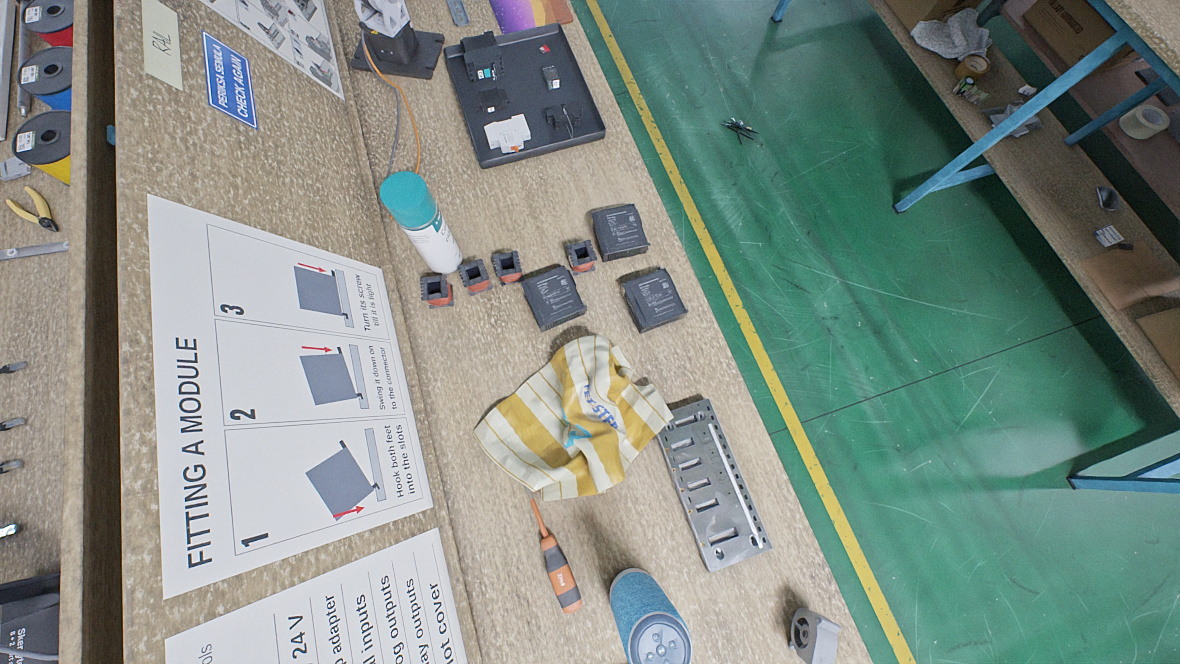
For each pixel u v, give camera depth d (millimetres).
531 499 621
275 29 723
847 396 1500
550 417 660
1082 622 1302
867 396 1502
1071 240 1510
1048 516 1393
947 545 1360
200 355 422
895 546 1356
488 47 834
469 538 612
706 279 1627
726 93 1909
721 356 703
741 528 606
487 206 781
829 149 1826
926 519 1382
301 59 751
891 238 1699
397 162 806
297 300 544
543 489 624
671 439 642
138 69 486
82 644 312
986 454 1449
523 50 894
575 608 559
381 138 822
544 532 603
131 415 359
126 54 481
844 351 1551
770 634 584
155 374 384
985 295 1631
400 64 867
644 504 631
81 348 376
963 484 1418
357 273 656
